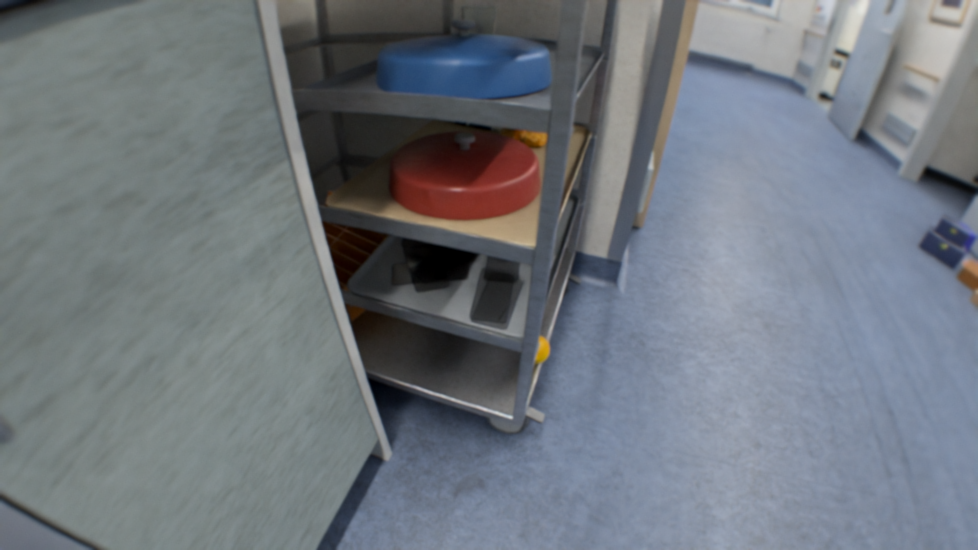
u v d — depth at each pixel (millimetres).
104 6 168
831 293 1295
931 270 1456
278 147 359
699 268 1376
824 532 687
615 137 985
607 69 808
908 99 2334
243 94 299
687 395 978
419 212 613
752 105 3417
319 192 1285
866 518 694
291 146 374
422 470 833
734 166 2130
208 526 361
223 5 248
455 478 822
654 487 801
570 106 365
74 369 212
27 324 177
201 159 281
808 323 1174
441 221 601
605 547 712
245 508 419
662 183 1879
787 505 745
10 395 169
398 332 918
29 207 166
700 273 1354
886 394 948
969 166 2284
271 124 341
